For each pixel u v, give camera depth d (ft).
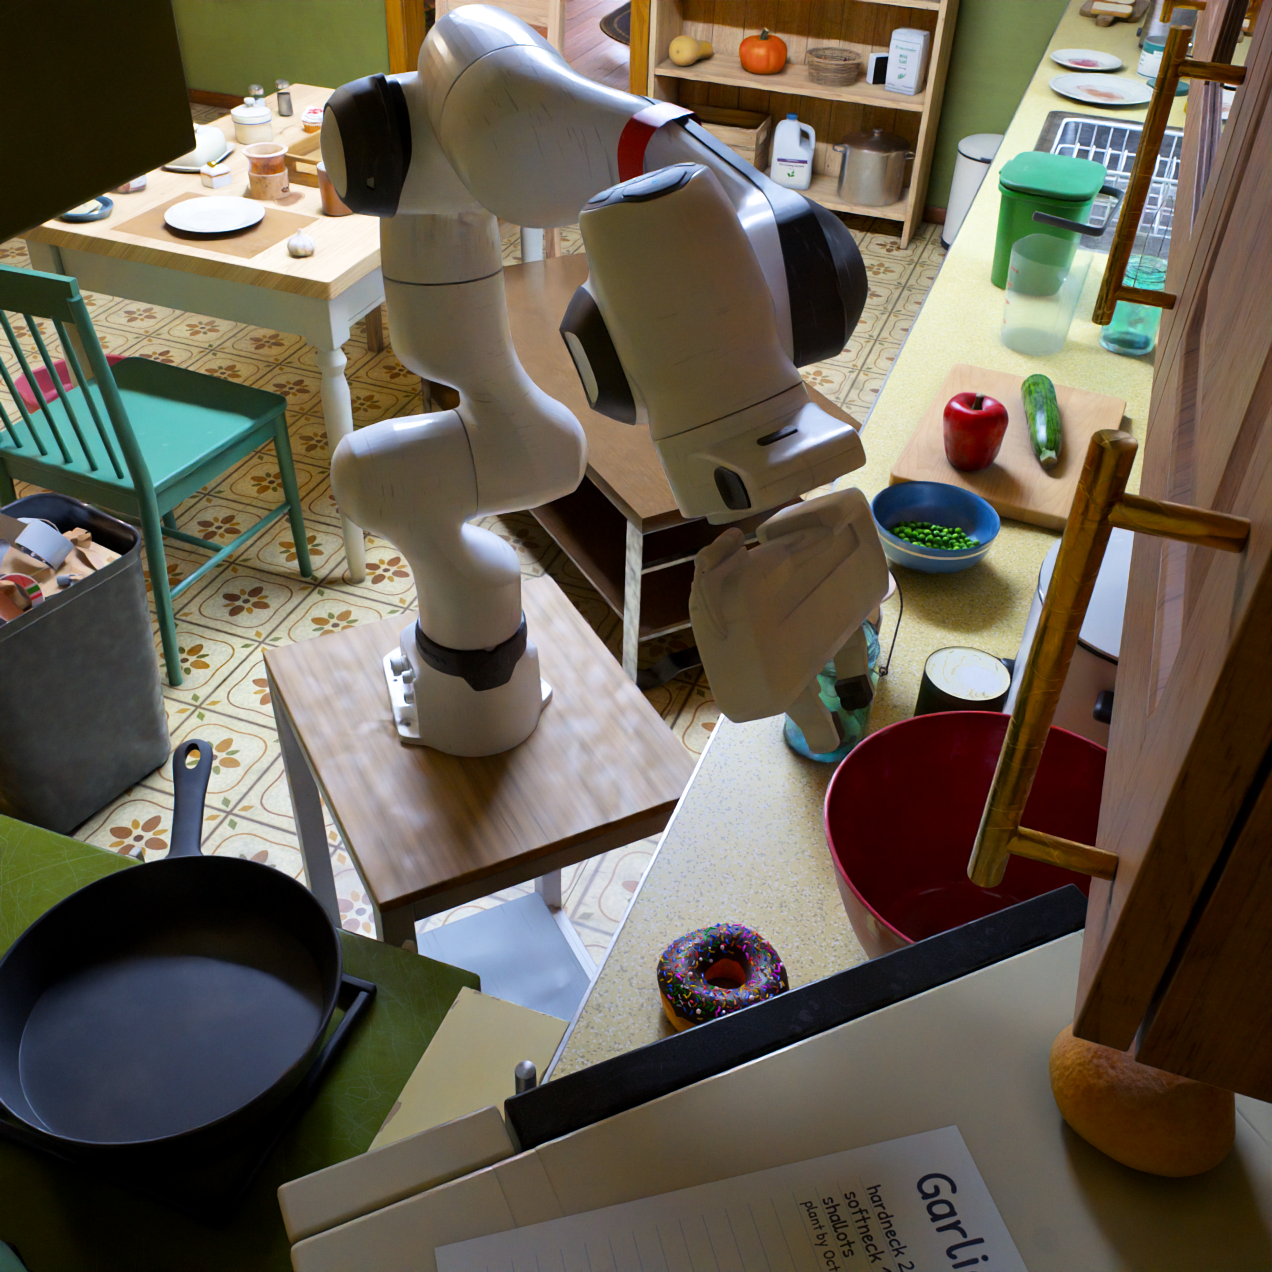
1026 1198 2.027
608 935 7.274
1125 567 3.792
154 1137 2.993
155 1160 2.935
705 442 2.206
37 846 3.875
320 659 5.119
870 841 3.587
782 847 3.824
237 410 8.762
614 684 5.069
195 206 8.900
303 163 9.718
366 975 3.557
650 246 2.133
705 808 3.937
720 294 2.150
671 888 3.685
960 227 7.831
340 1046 3.355
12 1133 3.110
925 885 3.690
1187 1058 1.321
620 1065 2.192
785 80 15.022
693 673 9.104
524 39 2.938
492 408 3.981
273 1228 2.997
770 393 2.197
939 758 3.629
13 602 7.071
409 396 12.114
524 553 10.178
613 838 4.559
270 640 9.209
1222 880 1.172
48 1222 2.987
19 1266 2.603
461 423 4.078
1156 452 2.112
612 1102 2.137
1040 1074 2.203
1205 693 1.098
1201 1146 1.998
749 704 2.141
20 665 6.848
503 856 4.350
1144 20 12.261
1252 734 1.079
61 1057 3.146
